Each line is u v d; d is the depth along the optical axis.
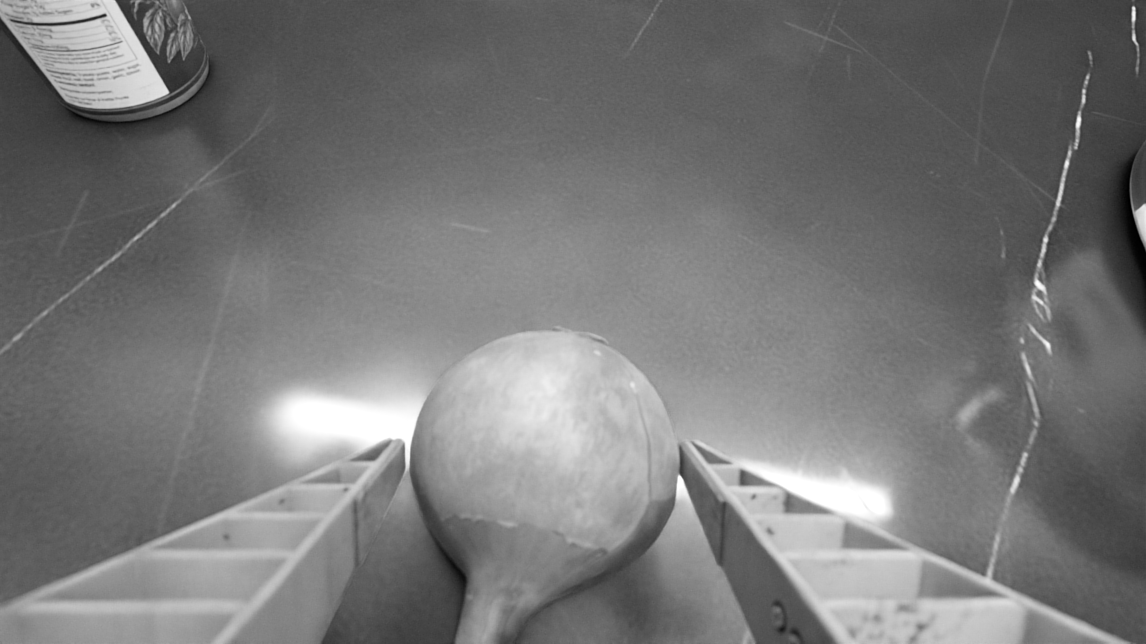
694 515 0.202
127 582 0.095
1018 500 0.213
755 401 0.225
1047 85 0.340
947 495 0.212
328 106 0.286
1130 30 0.377
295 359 0.219
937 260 0.267
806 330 0.243
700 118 0.303
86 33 0.236
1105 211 0.292
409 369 0.220
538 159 0.280
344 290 0.235
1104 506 0.215
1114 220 0.289
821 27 0.352
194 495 0.192
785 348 0.238
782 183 0.284
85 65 0.245
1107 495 0.217
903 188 0.289
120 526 0.186
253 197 0.255
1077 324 0.255
